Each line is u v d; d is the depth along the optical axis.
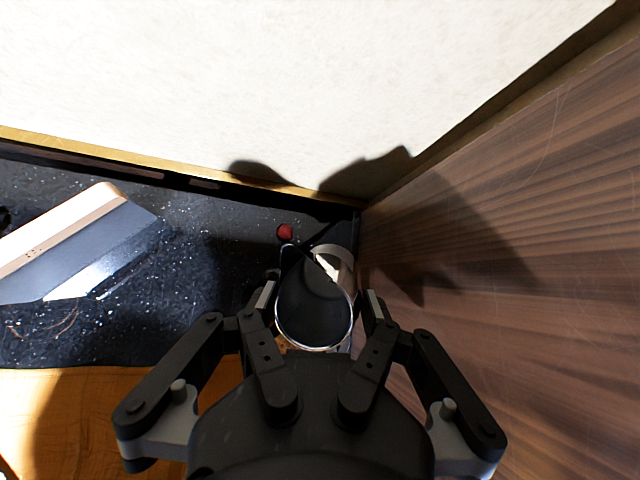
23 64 0.190
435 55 0.149
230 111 0.220
